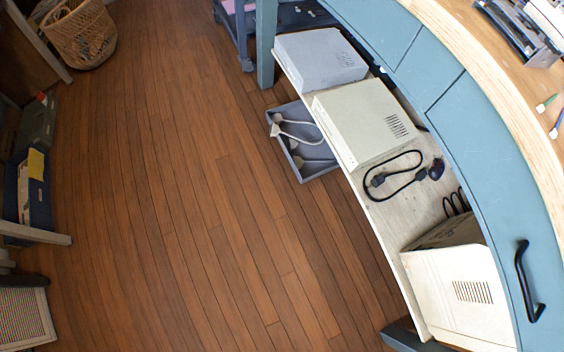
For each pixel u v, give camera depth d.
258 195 0.866
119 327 0.655
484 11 0.169
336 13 0.348
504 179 0.181
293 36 0.755
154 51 1.139
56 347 0.571
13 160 0.740
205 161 0.906
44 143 0.854
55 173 0.856
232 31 0.957
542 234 0.138
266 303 0.731
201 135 0.947
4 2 0.412
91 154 0.899
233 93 1.030
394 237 0.589
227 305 0.722
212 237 0.804
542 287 0.135
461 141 0.228
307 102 0.733
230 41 1.167
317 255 0.796
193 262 0.769
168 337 0.664
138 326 0.667
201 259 0.774
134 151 0.911
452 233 0.432
